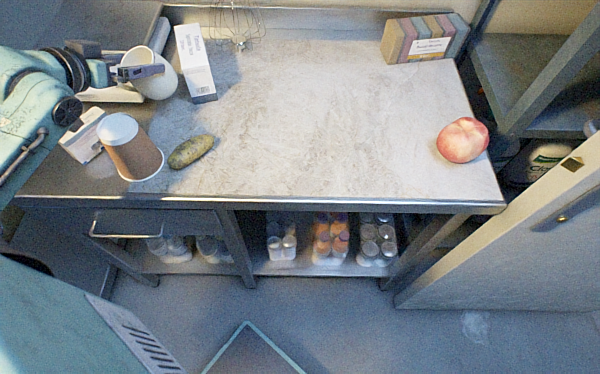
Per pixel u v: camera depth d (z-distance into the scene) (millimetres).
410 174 648
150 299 1333
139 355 208
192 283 1370
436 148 684
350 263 1225
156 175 636
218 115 721
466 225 1403
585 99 772
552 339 1283
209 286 1365
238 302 1334
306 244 1261
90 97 708
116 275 1382
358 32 893
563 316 1329
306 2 853
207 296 1344
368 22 877
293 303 1336
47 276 199
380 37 883
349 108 739
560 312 1337
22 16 895
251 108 734
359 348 1253
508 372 1220
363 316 1314
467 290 1037
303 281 1383
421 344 1265
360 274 1204
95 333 184
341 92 766
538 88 630
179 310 1313
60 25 747
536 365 1234
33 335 128
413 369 1220
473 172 653
